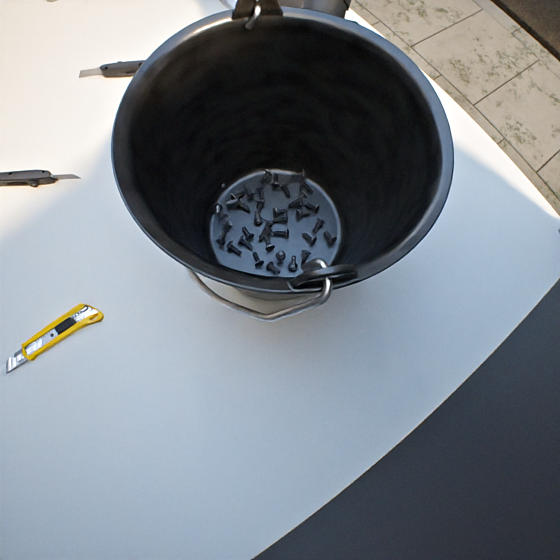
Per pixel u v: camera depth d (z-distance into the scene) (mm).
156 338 551
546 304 544
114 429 518
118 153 330
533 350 447
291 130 534
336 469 515
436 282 584
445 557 243
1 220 588
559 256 602
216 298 381
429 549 265
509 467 285
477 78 1620
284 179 608
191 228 506
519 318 574
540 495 229
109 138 629
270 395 537
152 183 385
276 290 299
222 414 529
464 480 319
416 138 382
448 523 278
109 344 547
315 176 600
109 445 512
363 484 478
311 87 459
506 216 616
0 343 540
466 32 1696
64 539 475
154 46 682
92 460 506
